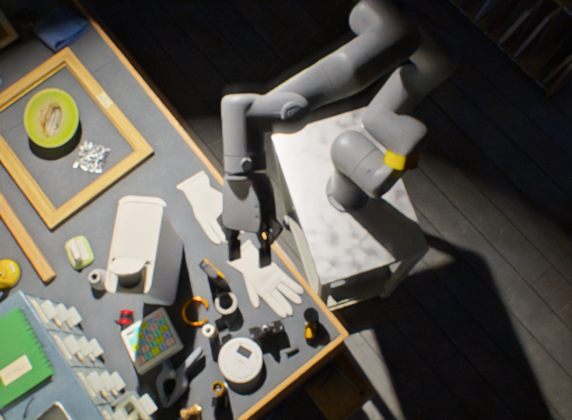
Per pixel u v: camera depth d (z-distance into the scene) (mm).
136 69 2766
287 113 949
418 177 2534
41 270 1548
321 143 1605
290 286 1513
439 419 2247
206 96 2704
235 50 2766
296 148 1605
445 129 2592
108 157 1656
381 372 2308
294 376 1457
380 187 1246
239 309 1511
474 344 2320
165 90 2725
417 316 2364
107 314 1526
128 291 1263
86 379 1334
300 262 2454
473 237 2445
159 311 1503
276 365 1466
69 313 1500
